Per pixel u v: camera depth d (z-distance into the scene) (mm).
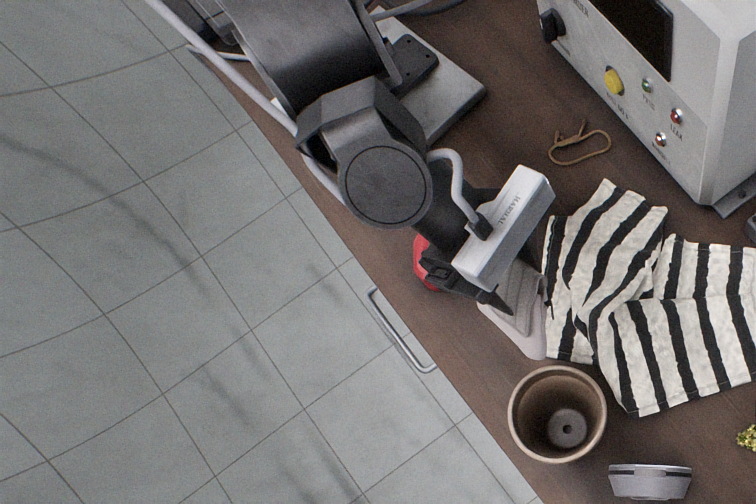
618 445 781
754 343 798
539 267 595
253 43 372
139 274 1774
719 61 590
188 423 1686
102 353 1726
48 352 1725
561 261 820
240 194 1827
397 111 388
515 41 902
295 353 1727
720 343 798
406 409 1695
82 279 1769
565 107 879
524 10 913
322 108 375
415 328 812
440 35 904
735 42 566
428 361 1722
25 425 1684
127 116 1872
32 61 1891
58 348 1728
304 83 392
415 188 394
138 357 1724
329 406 1696
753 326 802
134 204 1818
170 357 1724
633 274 772
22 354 1723
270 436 1679
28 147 1842
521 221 441
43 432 1680
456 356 804
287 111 402
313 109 381
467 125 873
